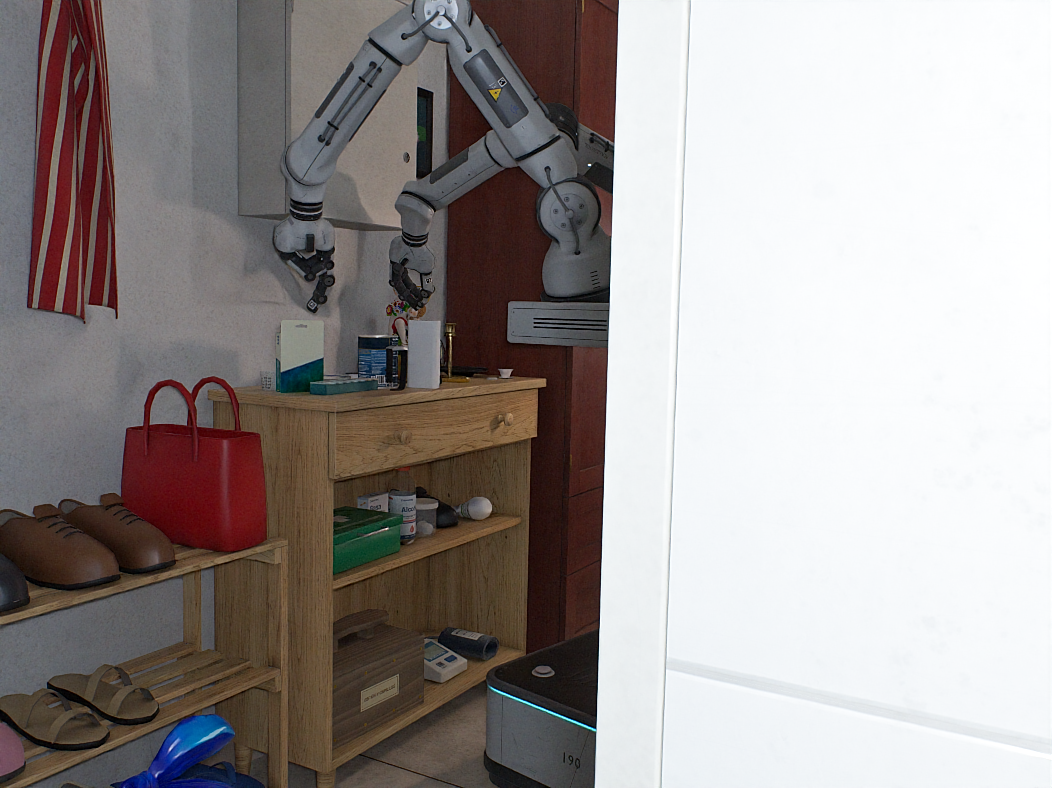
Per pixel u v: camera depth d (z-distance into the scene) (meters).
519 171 2.532
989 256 0.273
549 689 1.925
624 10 0.322
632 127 0.323
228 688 1.711
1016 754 0.278
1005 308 0.272
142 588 1.875
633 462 0.331
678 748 0.331
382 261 2.443
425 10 1.621
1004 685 0.278
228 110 1.981
